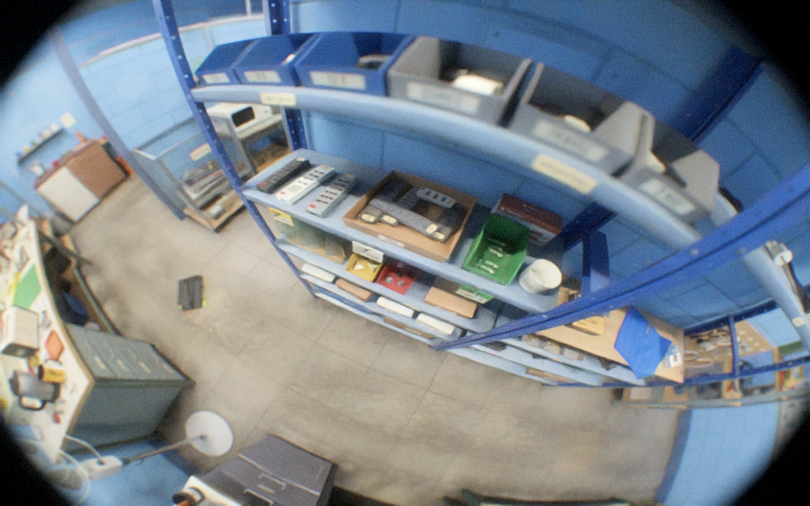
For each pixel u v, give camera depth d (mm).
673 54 134
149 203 1919
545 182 512
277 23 310
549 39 232
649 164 190
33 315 370
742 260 133
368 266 870
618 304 328
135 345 926
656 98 220
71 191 1350
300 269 1201
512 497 843
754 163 158
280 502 442
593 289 412
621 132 181
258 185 563
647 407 1116
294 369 1299
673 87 182
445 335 1086
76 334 526
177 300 1410
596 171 197
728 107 128
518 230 524
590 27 177
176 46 191
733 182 221
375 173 669
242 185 592
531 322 535
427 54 217
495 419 1220
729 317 409
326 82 228
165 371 932
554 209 568
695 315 555
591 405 1266
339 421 1143
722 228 132
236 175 555
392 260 829
